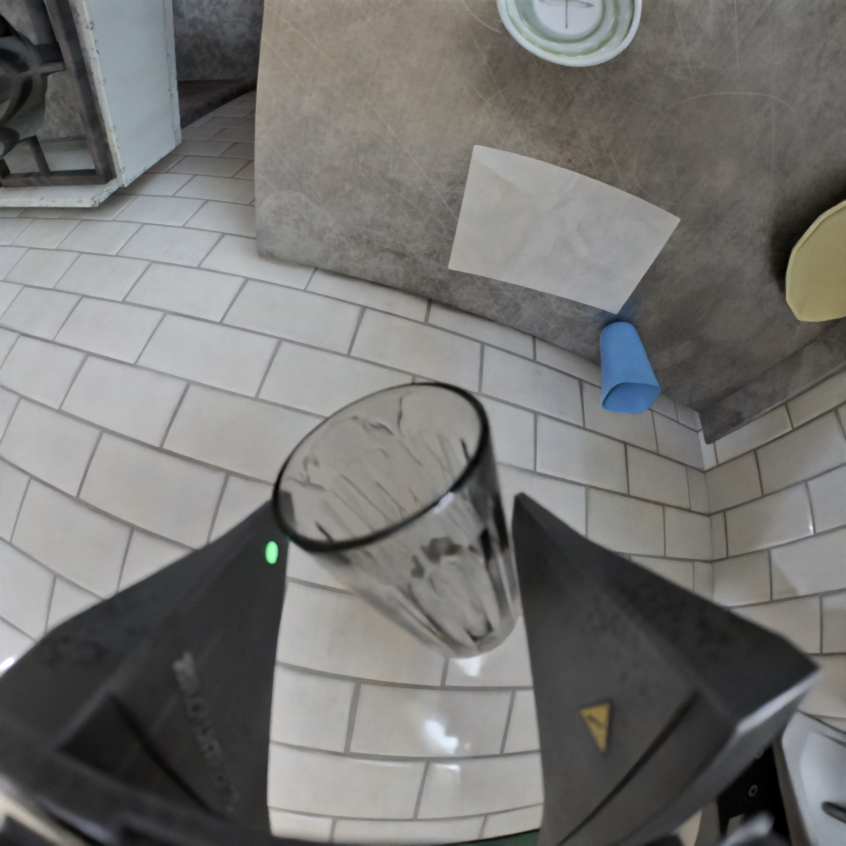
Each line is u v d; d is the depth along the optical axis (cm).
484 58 16.8
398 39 16.0
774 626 26.4
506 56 16.3
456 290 39.9
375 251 36.4
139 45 18.3
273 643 7.2
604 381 37.4
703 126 15.7
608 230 28.3
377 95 20.7
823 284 20.9
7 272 28.1
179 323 33.7
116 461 26.5
